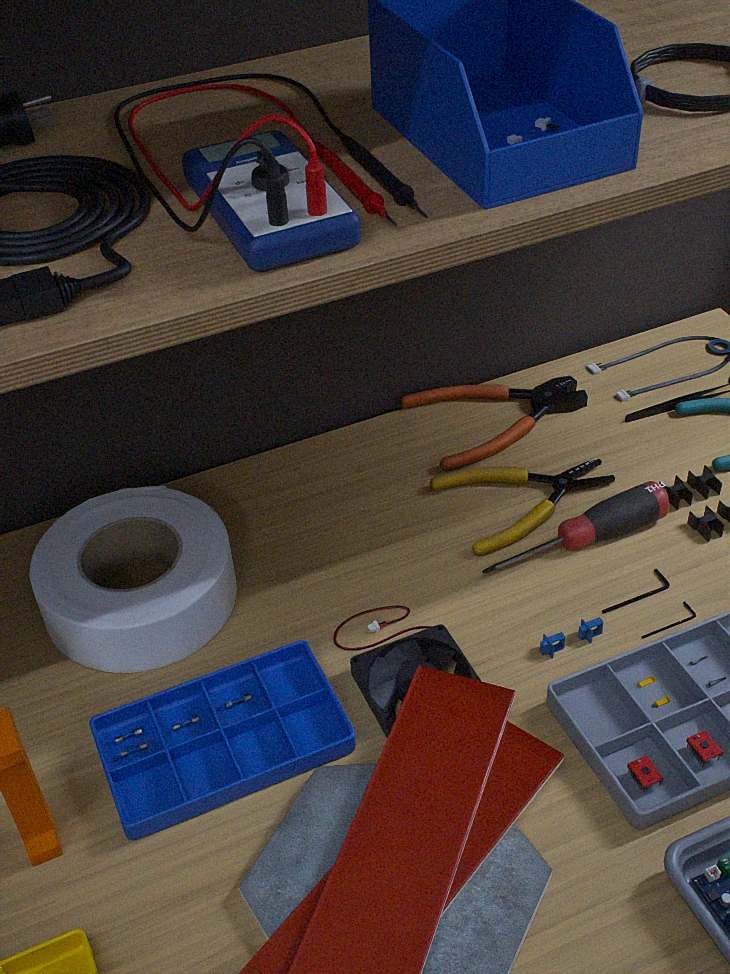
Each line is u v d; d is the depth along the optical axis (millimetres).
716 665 871
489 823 764
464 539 987
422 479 1046
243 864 771
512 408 1117
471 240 662
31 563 913
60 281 612
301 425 1099
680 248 1165
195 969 720
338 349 1062
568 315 1157
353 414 1118
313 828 776
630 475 1038
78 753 842
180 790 795
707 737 812
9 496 1010
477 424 1101
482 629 912
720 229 1173
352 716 856
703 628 882
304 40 869
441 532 995
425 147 729
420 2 756
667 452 1059
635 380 1141
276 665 888
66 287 613
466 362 1138
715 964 709
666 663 873
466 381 1154
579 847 769
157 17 815
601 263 1133
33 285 608
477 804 767
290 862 758
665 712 842
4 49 786
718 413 1097
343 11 868
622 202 692
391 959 691
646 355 1170
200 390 1025
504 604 931
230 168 683
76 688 887
